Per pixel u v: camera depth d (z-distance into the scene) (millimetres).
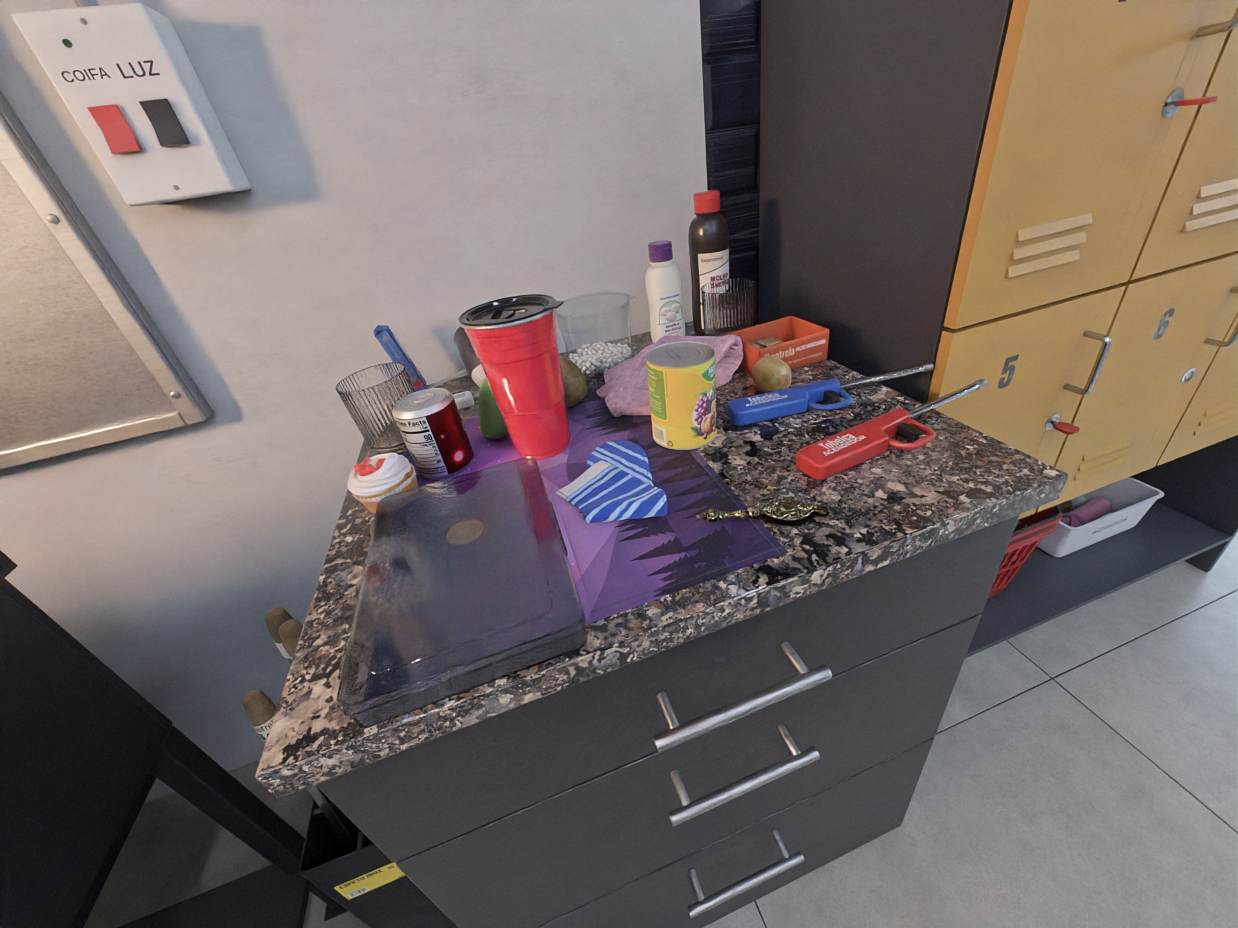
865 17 576
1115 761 990
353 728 318
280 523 891
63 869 503
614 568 407
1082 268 600
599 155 770
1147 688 1098
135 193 579
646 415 629
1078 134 505
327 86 635
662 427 542
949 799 974
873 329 701
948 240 554
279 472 848
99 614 867
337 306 756
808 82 689
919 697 622
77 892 510
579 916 614
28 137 571
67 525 783
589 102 733
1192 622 1212
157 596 884
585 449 577
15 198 578
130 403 710
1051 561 1261
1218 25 477
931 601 512
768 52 750
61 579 819
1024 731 1058
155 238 653
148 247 655
